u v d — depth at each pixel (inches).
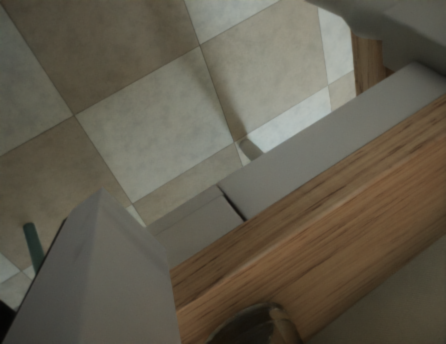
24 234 43.80
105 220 2.25
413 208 12.30
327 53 49.39
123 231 2.35
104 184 45.00
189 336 10.58
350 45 50.34
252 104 48.34
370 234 11.97
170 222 15.28
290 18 44.64
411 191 11.75
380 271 13.47
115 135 42.56
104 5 35.73
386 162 10.93
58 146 40.45
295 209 10.73
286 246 10.43
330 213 10.55
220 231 14.26
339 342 13.42
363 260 12.58
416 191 11.87
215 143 48.88
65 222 2.51
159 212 50.53
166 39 39.73
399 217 12.21
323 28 47.25
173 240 14.49
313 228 10.55
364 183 10.71
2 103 36.15
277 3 43.02
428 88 16.21
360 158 11.20
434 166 11.61
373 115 16.05
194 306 10.02
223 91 45.64
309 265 11.37
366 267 12.90
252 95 47.67
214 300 10.26
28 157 39.68
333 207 10.54
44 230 44.63
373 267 13.11
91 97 39.39
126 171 45.40
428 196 12.33
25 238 44.10
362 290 13.60
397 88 16.58
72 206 44.64
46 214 43.73
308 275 11.62
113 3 35.97
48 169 41.22
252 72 46.04
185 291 10.09
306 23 45.88
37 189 41.80
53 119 38.86
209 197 15.55
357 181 10.80
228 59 43.85
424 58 16.85
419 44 16.69
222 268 10.22
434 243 14.15
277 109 50.42
